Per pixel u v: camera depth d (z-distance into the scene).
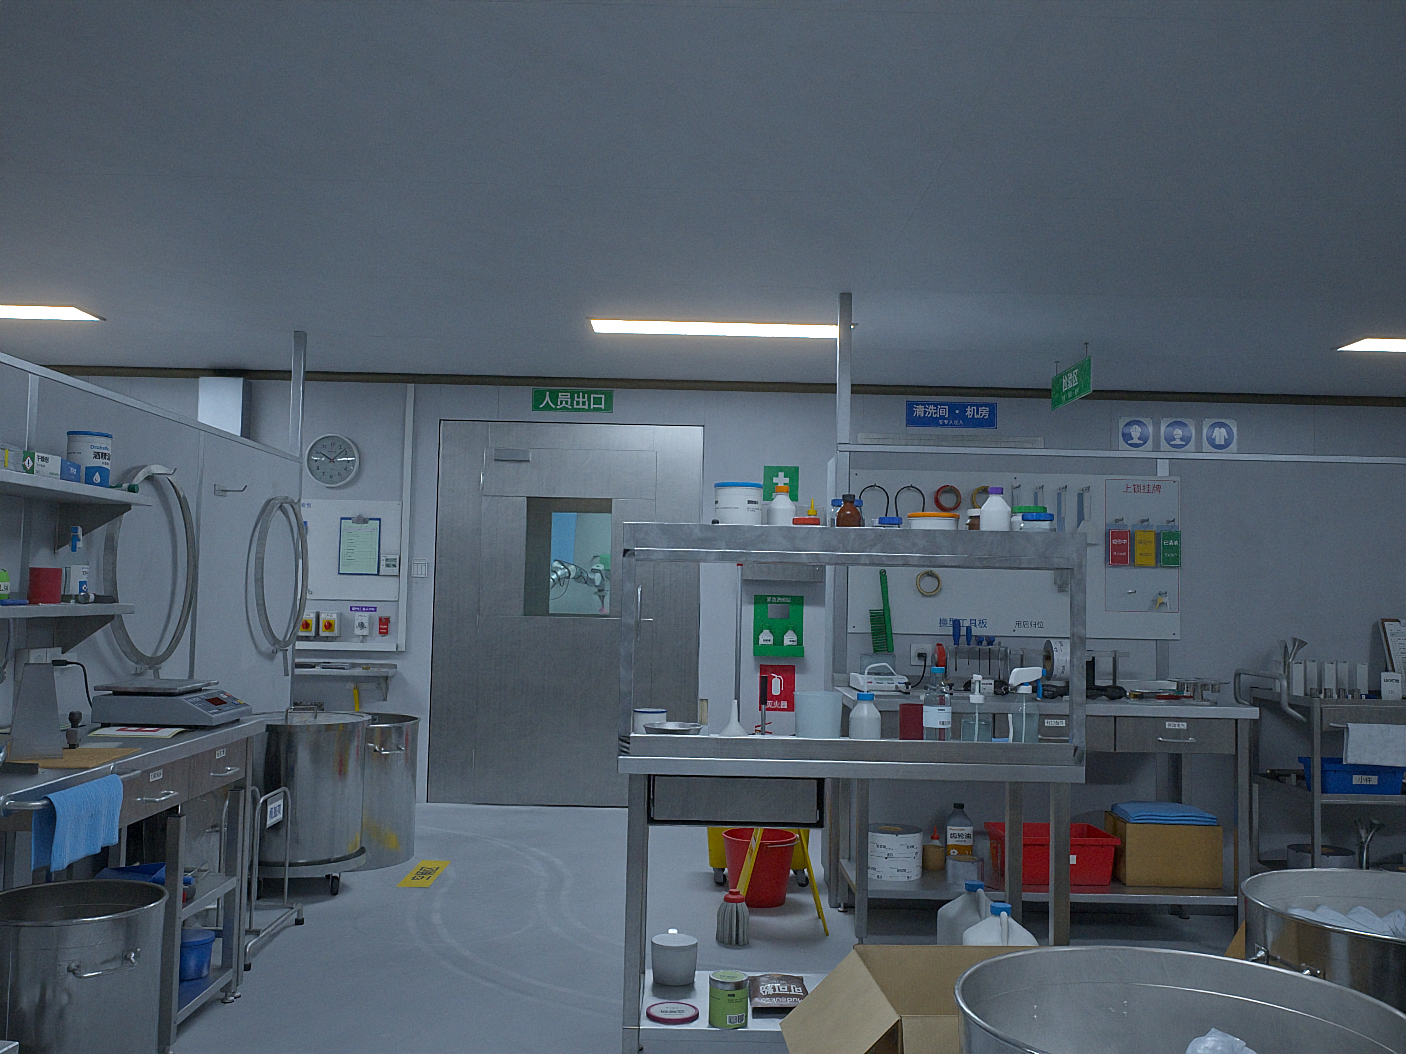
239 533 5.145
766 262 4.535
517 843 5.921
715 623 7.040
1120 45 2.706
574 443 7.093
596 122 3.218
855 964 2.632
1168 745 4.327
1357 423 7.133
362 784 4.942
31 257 4.698
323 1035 3.337
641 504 7.035
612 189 3.751
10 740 2.410
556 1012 3.561
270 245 4.457
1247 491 4.933
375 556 7.022
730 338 5.894
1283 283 4.665
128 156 3.556
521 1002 3.640
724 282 4.839
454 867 5.381
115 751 2.882
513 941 4.270
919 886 4.350
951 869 4.410
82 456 3.506
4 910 3.000
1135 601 4.892
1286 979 2.029
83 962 2.771
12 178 3.775
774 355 6.287
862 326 5.569
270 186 3.796
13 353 6.712
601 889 5.044
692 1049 3.296
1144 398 7.128
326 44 2.791
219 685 4.963
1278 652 4.899
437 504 7.088
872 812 4.852
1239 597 4.910
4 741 2.393
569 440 7.094
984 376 6.744
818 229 4.112
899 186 3.665
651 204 3.888
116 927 2.819
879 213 3.927
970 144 3.314
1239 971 2.081
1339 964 2.318
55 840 2.329
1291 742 4.880
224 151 3.497
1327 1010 1.970
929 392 7.117
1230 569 4.915
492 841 5.954
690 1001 3.068
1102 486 4.915
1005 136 3.251
